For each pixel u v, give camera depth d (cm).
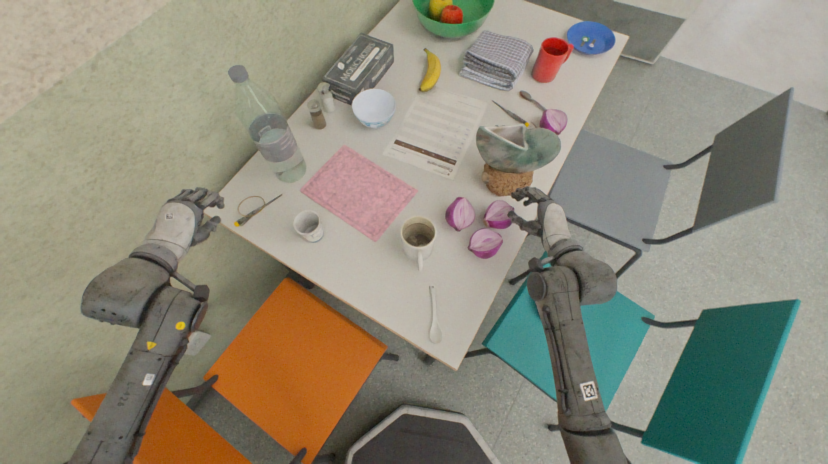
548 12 114.0
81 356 80.2
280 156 78.2
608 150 128.1
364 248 81.4
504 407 134.8
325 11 93.2
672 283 154.1
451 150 92.3
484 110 97.7
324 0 91.1
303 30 89.8
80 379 83.1
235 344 101.5
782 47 211.1
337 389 96.5
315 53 97.6
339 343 101.5
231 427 132.5
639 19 190.0
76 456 42.4
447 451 106.7
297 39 89.5
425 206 85.7
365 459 105.9
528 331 102.5
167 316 48.1
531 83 101.8
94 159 62.5
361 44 100.0
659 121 190.2
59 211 61.9
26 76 50.2
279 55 86.9
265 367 99.0
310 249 81.3
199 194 62.5
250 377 98.0
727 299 151.2
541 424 132.4
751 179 88.0
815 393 136.6
